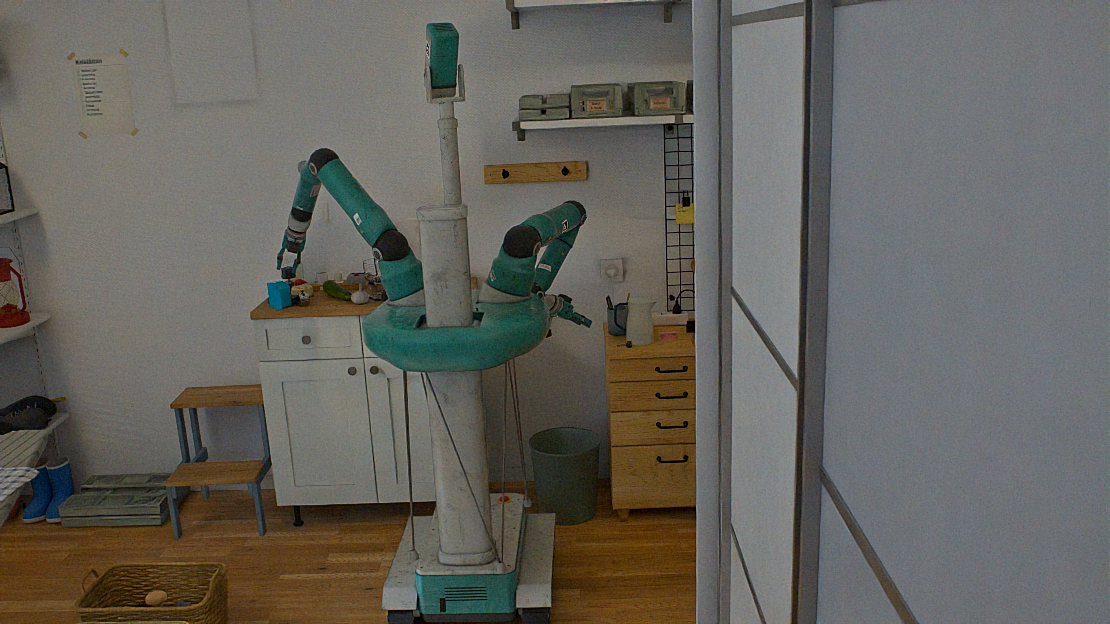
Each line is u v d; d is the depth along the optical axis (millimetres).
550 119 3296
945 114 704
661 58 3513
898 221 819
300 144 3609
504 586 2838
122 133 3603
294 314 3341
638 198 3645
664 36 3493
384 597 2869
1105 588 504
